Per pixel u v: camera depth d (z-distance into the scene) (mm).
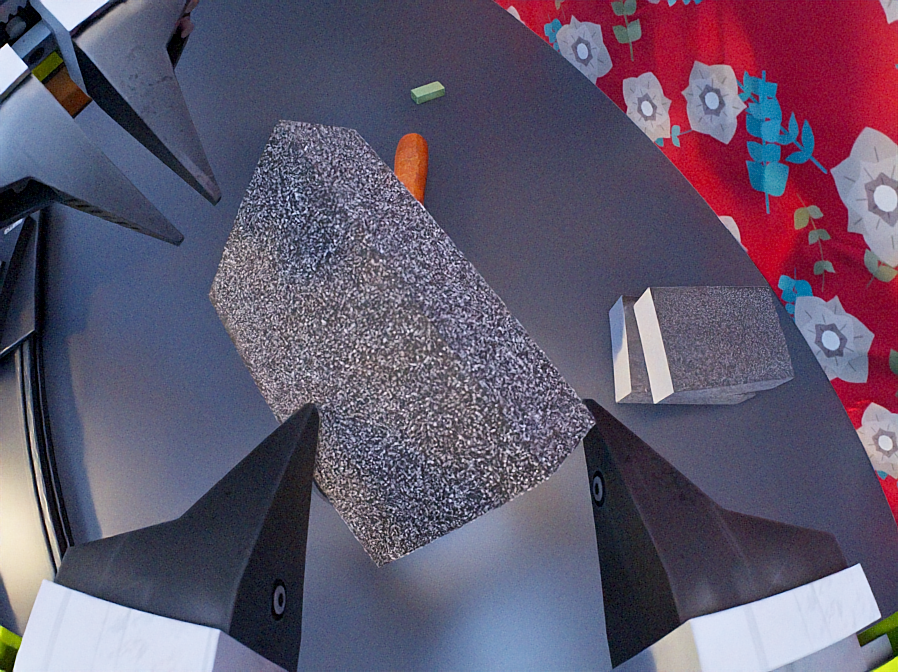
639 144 381
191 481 259
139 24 76
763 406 288
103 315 302
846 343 269
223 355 293
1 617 197
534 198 349
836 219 240
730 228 346
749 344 248
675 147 362
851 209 225
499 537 255
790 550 58
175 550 61
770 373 241
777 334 252
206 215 338
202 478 260
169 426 272
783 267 307
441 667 223
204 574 57
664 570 59
